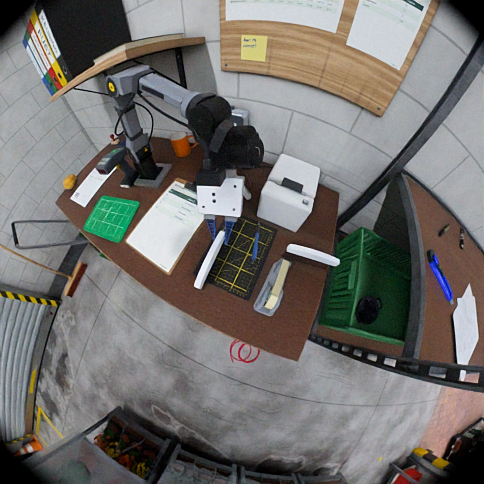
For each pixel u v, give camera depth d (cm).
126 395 81.3
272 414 85.0
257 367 104.8
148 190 55.1
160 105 53.1
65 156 80.6
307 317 38.9
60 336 91.1
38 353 65.9
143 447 45.3
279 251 46.7
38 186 65.3
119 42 20.5
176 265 43.7
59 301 103.4
